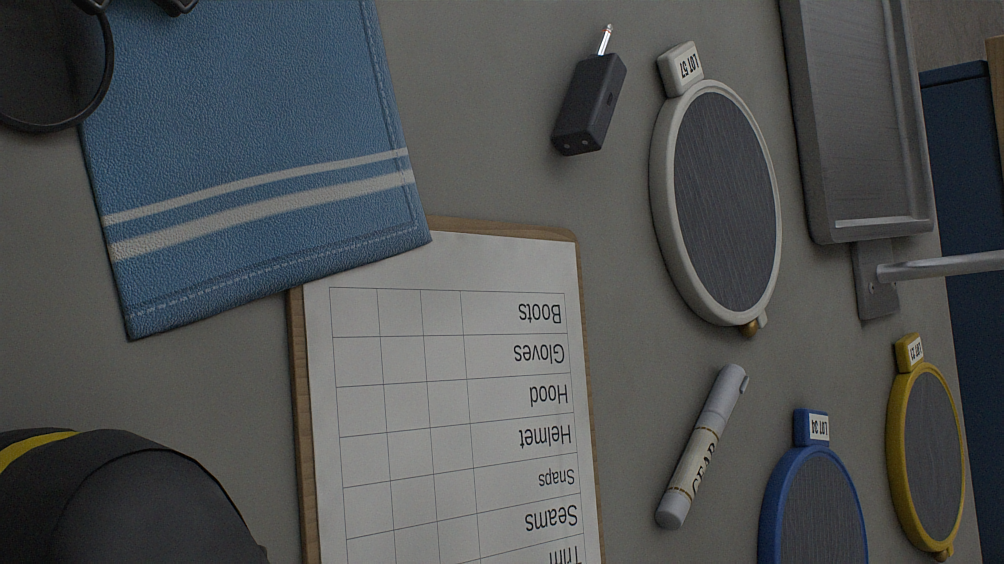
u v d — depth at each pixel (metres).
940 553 1.150
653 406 0.792
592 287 0.751
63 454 0.392
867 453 1.062
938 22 4.391
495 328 0.663
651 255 0.811
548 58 0.740
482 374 0.651
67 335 0.465
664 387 0.806
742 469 0.879
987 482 1.473
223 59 0.536
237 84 0.541
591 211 0.759
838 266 1.055
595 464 0.727
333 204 0.572
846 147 1.087
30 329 0.453
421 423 0.609
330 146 0.580
